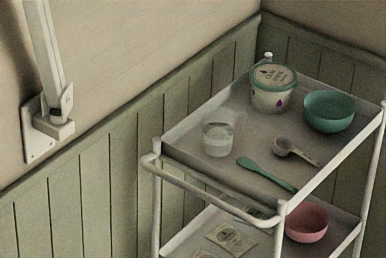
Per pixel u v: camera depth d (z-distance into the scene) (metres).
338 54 2.358
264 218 2.480
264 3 2.440
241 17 2.394
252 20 2.411
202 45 2.291
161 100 2.219
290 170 2.105
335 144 2.183
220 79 2.414
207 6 2.238
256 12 2.449
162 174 2.040
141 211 2.350
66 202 2.062
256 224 1.933
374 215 2.545
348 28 2.319
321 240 2.434
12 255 1.977
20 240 1.978
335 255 2.372
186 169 2.087
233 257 2.376
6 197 1.864
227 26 2.354
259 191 2.001
